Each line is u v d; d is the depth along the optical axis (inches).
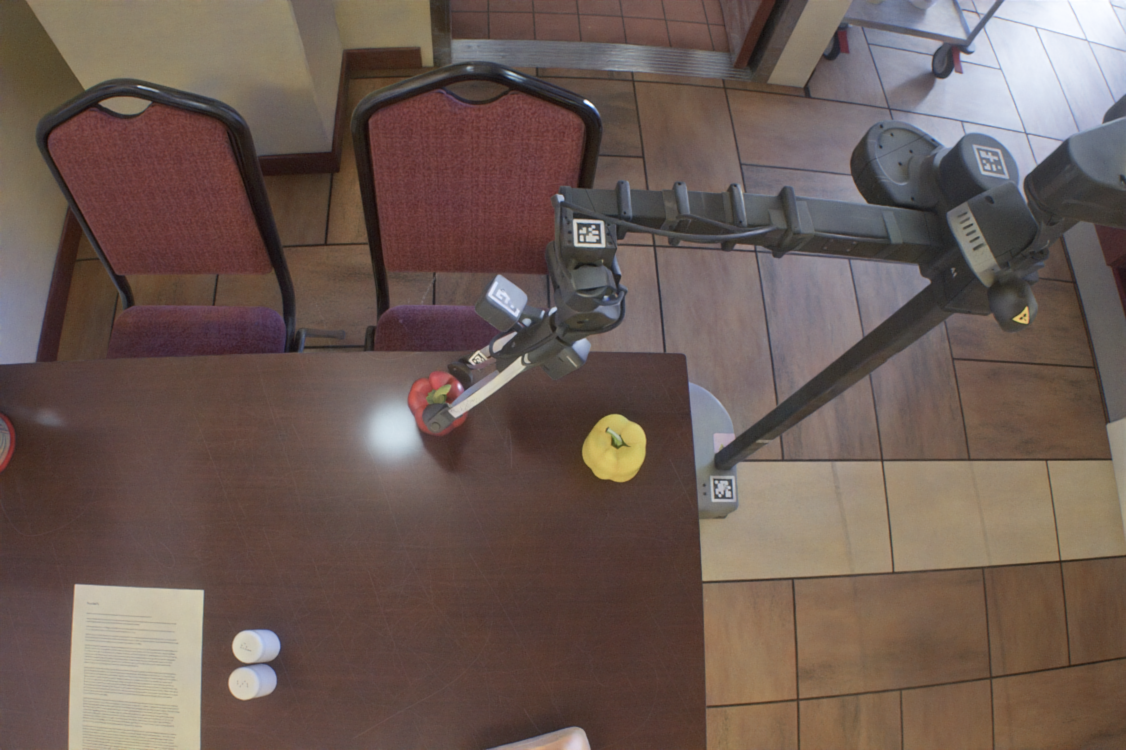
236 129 40.70
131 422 40.36
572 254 27.12
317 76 66.05
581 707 36.95
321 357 41.36
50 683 36.69
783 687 65.35
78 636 37.36
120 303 74.16
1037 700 64.61
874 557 68.36
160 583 38.19
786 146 79.95
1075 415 72.40
